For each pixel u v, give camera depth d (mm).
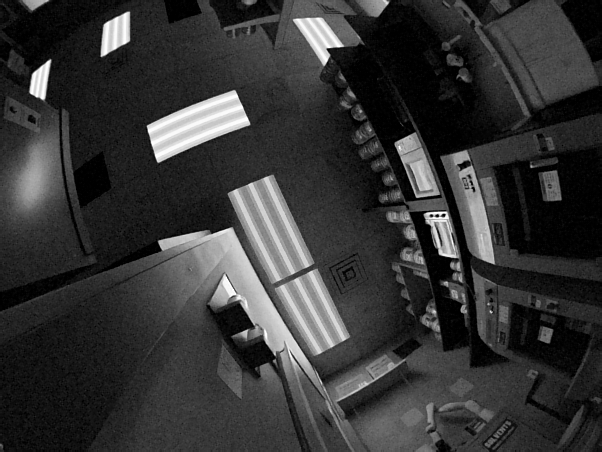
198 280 448
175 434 144
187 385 251
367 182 2588
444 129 1347
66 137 406
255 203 2262
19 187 201
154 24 1822
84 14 1167
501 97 853
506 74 466
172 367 249
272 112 2303
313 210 2414
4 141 143
